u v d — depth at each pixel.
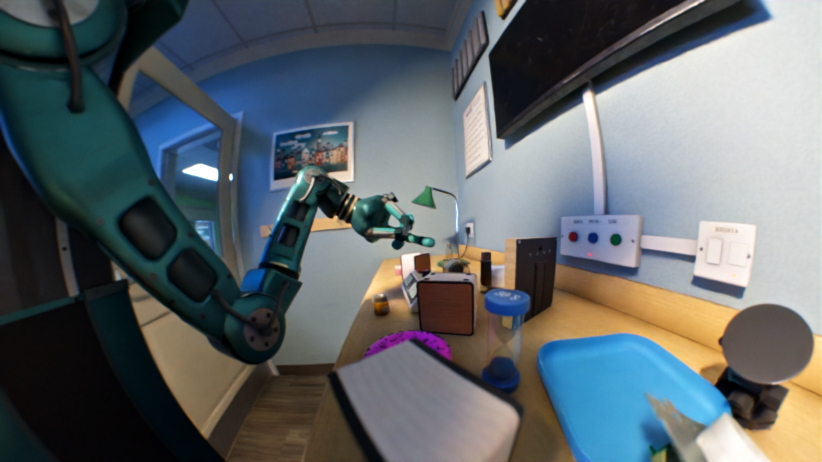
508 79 0.465
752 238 0.080
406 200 1.224
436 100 1.124
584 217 0.370
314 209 0.268
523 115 0.453
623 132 0.257
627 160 0.269
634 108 0.215
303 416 0.836
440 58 1.041
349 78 0.910
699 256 0.158
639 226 0.257
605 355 0.199
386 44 0.900
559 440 0.110
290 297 0.223
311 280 1.133
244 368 0.824
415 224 1.273
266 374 1.043
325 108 0.922
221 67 0.472
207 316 0.101
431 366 0.097
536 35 0.294
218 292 0.114
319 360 1.239
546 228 0.542
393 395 0.076
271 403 0.856
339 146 1.008
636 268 0.291
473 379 0.086
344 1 0.480
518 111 0.467
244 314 0.142
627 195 0.289
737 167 0.087
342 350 0.245
